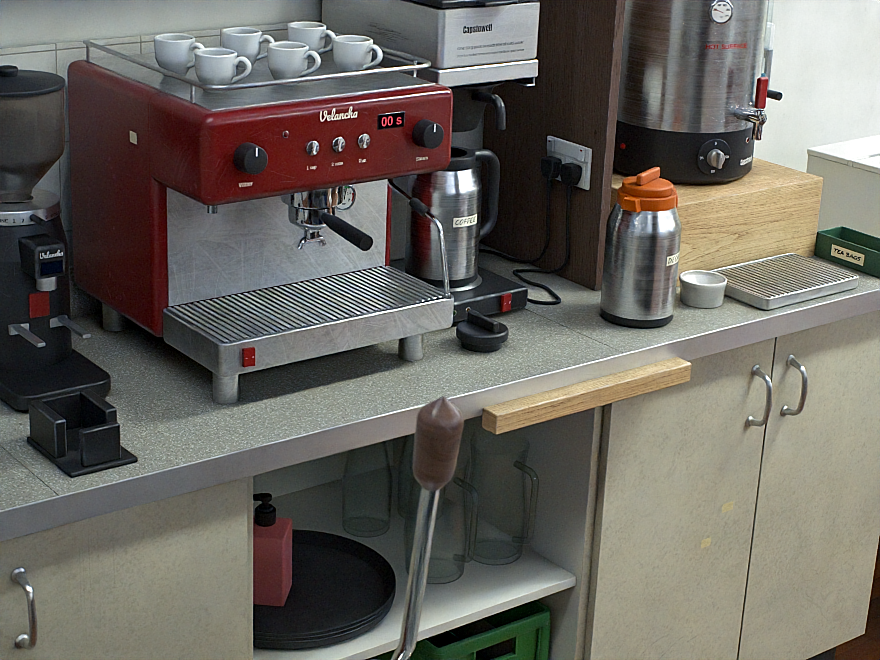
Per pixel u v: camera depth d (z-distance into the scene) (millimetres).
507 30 2717
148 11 2729
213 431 2382
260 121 2352
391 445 3312
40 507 2152
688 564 3056
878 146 3750
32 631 2179
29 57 2618
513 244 3201
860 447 3280
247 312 2517
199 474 2291
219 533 2375
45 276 2404
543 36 3024
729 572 3140
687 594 3082
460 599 2829
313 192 2474
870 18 3847
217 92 2424
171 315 2501
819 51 3772
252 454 2337
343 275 2707
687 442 2949
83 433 2215
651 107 3098
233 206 2544
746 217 3139
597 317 2906
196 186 2349
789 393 3087
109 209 2587
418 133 2509
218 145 2321
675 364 2786
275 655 2636
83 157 2629
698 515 3030
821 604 3363
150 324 2543
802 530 3244
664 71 3066
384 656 2974
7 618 2202
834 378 3159
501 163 3186
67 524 2216
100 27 2686
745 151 3164
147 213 2485
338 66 2561
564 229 3074
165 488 2264
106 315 2739
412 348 2667
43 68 2638
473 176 2838
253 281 2608
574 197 3035
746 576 3177
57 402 2320
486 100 2727
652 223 2799
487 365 2669
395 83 2538
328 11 2875
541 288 3042
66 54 2655
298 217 2503
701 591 3105
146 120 2435
